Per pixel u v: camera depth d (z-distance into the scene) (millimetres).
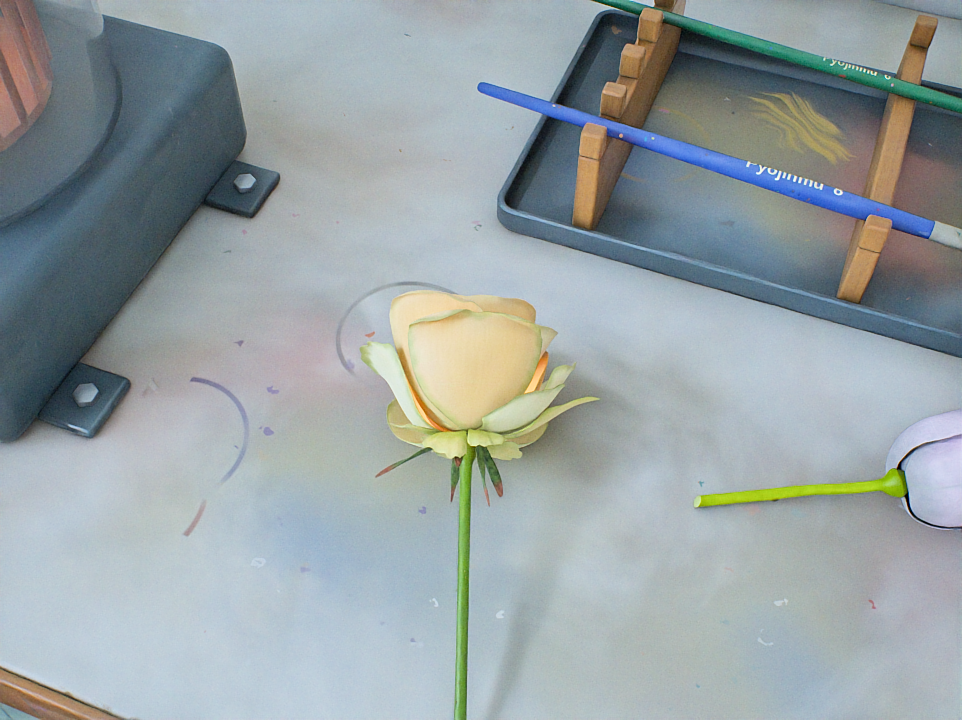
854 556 500
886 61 717
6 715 605
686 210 628
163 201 586
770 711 456
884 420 546
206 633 477
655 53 634
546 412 491
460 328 479
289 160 658
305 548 502
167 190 586
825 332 579
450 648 473
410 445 535
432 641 475
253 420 544
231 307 589
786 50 622
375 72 709
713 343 575
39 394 532
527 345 485
